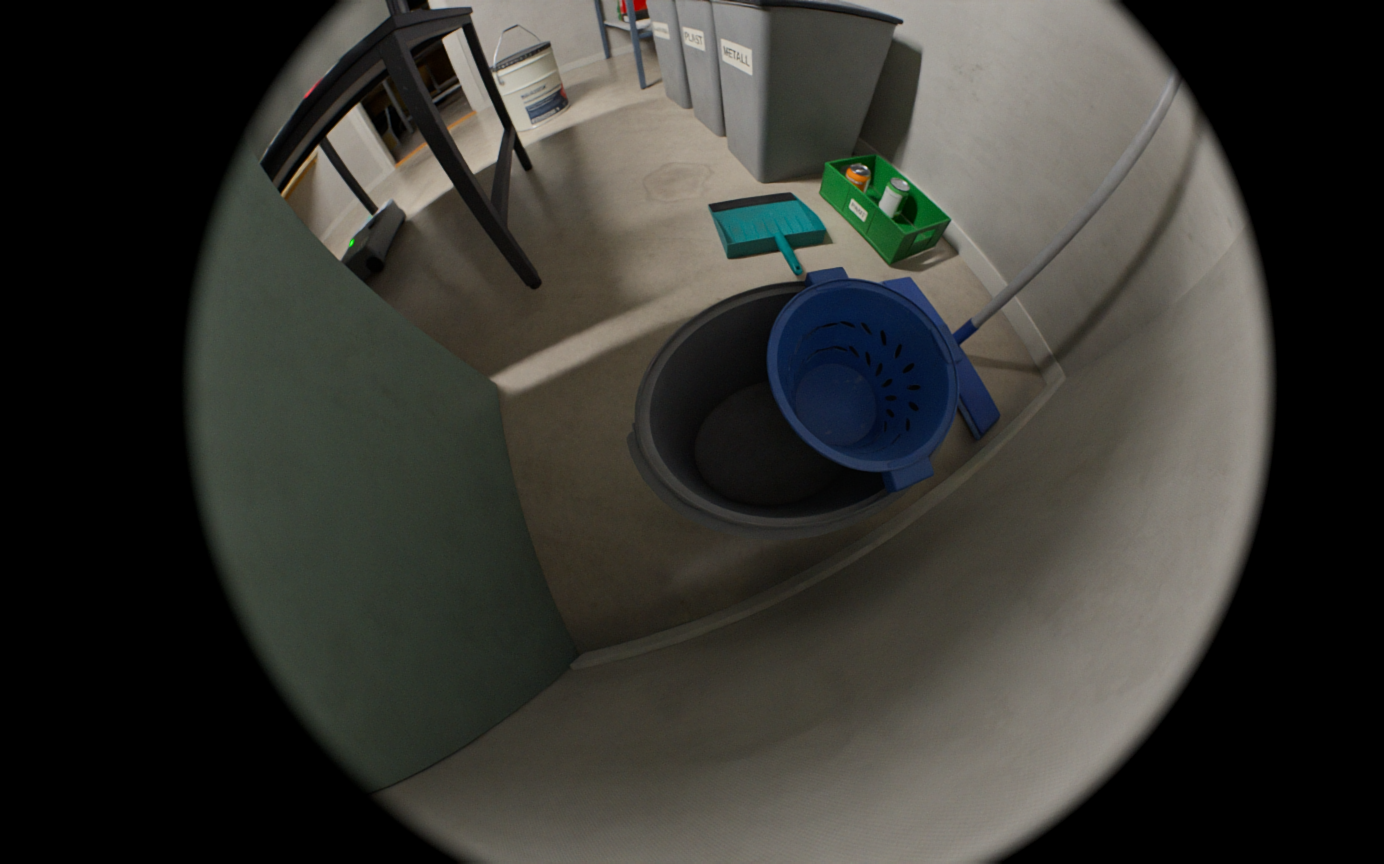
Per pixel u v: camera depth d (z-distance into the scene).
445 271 0.789
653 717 0.203
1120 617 0.050
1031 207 0.484
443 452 0.384
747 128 0.729
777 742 0.130
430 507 0.309
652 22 0.774
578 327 0.686
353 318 0.243
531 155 1.011
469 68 1.095
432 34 0.194
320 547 0.111
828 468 0.568
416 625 0.184
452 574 0.288
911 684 0.132
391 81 1.509
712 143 0.951
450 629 0.229
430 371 0.411
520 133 1.129
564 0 1.002
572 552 0.519
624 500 0.556
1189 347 0.112
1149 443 0.124
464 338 0.689
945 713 0.090
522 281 0.745
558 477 0.569
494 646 0.280
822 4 0.355
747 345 0.490
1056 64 0.193
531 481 0.565
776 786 0.087
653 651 0.405
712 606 0.488
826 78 0.558
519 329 0.691
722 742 0.145
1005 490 0.330
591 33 1.358
